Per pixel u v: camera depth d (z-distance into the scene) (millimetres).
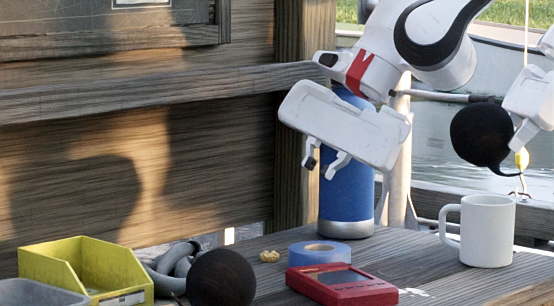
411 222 5743
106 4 1862
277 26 2166
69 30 1816
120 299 1646
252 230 5830
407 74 5659
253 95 2145
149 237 2002
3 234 1785
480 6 1831
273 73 2006
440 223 1951
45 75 1809
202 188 2079
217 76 1912
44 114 1674
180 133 2027
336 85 2057
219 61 2074
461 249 1927
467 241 1910
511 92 1864
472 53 1914
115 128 1922
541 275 1862
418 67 1852
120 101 1773
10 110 1631
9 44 1730
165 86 1834
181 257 1801
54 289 1617
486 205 1884
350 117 1944
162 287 1715
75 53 1820
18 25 1747
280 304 1707
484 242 1894
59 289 1615
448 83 1920
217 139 2092
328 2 2170
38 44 1768
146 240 1998
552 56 1770
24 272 1697
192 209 2067
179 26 1980
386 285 1710
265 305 1702
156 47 1938
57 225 1858
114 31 1881
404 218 5754
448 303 1717
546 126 1688
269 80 2001
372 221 2092
